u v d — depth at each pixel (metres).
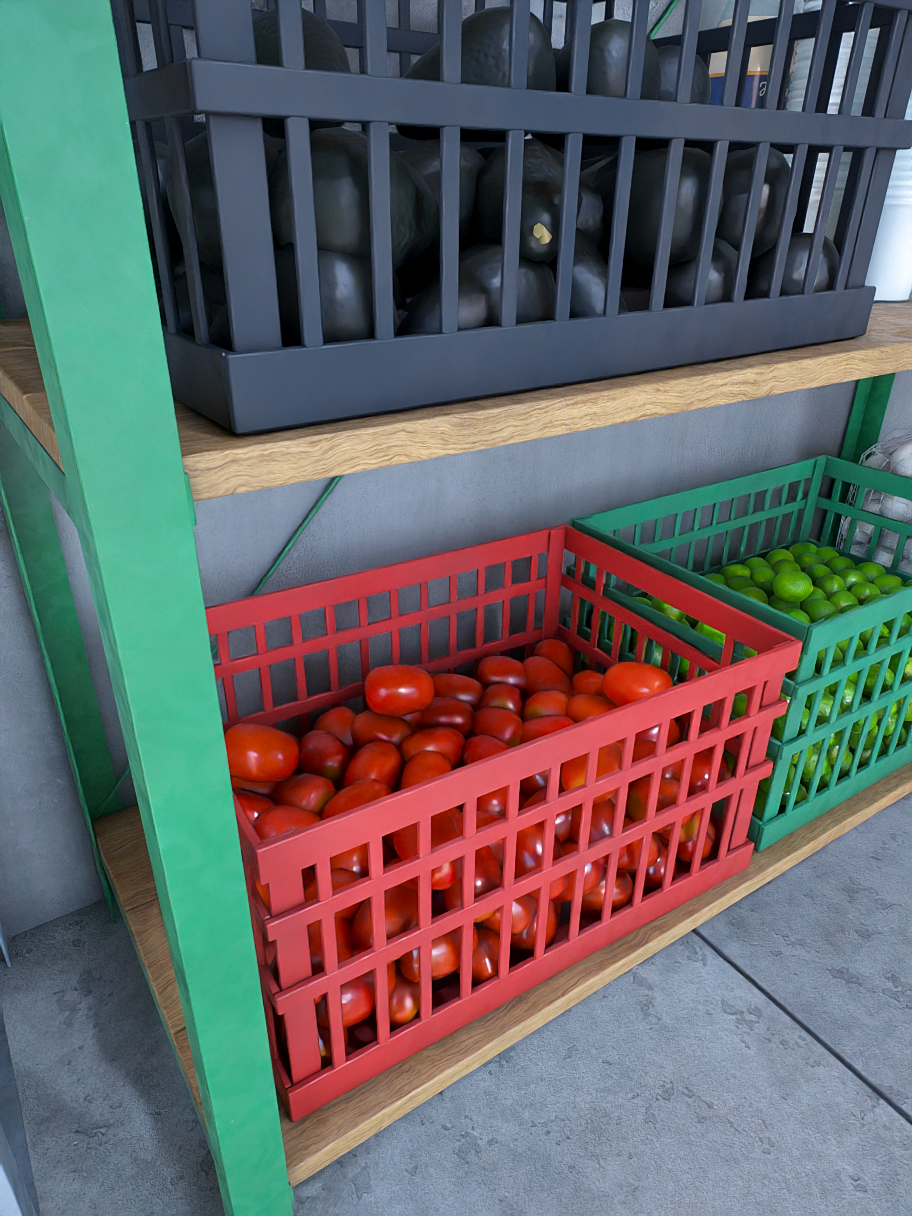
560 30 0.816
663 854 0.758
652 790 0.659
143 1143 0.691
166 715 0.360
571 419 0.429
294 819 0.680
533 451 1.014
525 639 0.961
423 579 0.845
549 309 0.430
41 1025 0.786
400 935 0.569
